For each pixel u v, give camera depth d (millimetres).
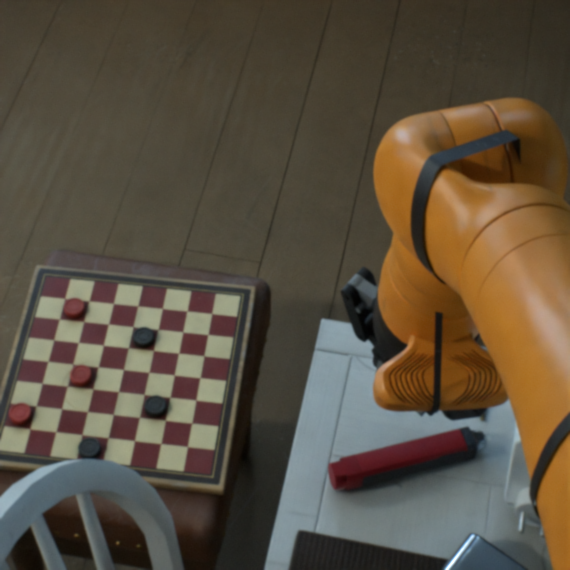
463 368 875
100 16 2831
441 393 869
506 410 1313
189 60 2747
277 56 2757
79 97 2679
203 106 2665
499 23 2827
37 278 1892
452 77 2723
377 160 750
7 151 2586
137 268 1921
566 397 554
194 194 2521
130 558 1767
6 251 2432
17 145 2596
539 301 609
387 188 740
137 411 1757
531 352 592
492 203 674
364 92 2693
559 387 562
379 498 1252
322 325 1375
